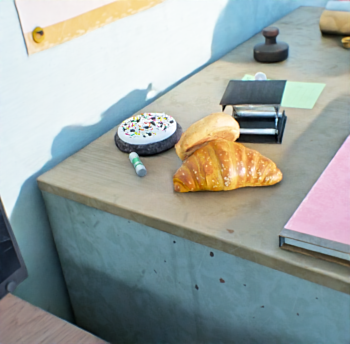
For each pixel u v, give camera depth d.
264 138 0.858
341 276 0.590
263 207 0.711
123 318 0.887
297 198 0.719
